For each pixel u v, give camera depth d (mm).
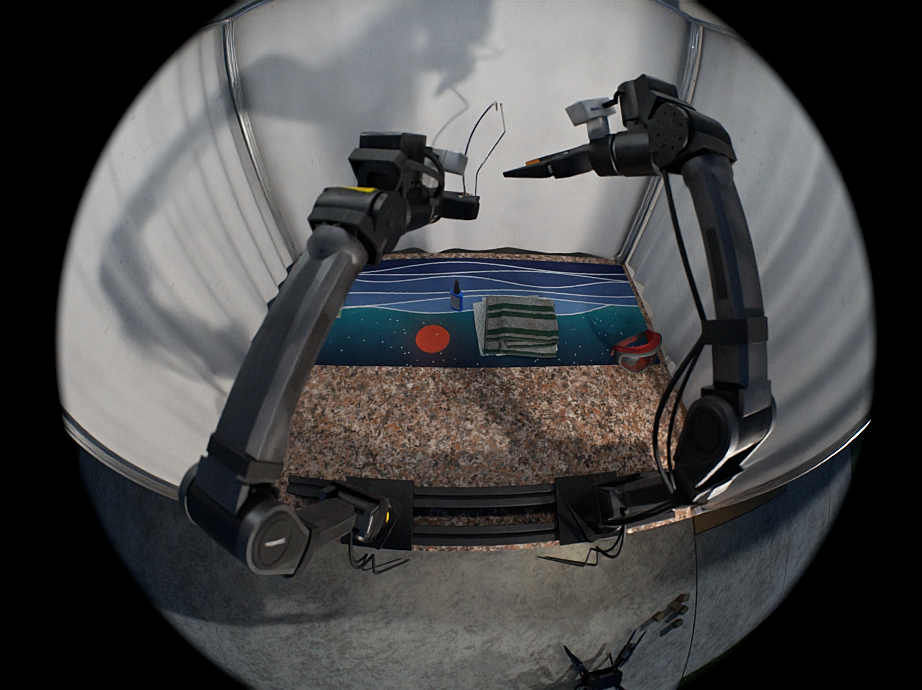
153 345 412
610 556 422
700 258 625
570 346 811
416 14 423
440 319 854
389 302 888
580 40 467
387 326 839
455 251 1166
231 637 774
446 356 788
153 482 335
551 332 786
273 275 896
